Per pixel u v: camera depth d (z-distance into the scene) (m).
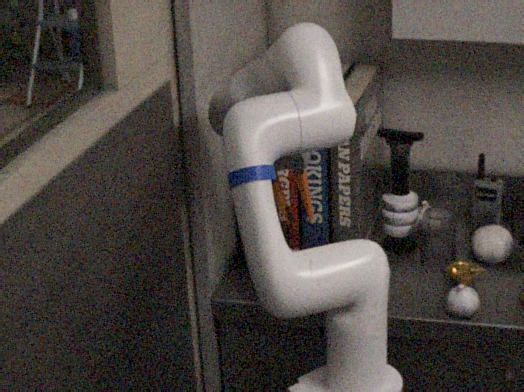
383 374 1.354
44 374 1.218
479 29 1.778
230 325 1.836
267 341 1.827
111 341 1.409
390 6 1.961
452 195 2.062
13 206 1.131
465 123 2.010
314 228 1.865
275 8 2.028
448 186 2.057
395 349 1.761
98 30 1.363
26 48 6.513
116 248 1.408
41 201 1.188
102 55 1.375
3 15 6.369
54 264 1.230
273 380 1.857
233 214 1.913
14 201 1.132
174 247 1.627
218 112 1.487
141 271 1.500
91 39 1.366
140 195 1.479
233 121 1.278
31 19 6.497
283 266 1.249
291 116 1.281
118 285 1.422
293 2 2.012
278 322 1.781
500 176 2.017
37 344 1.197
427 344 1.739
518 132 1.986
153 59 1.499
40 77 6.322
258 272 1.261
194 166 1.654
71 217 1.267
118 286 1.422
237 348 1.851
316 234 1.869
